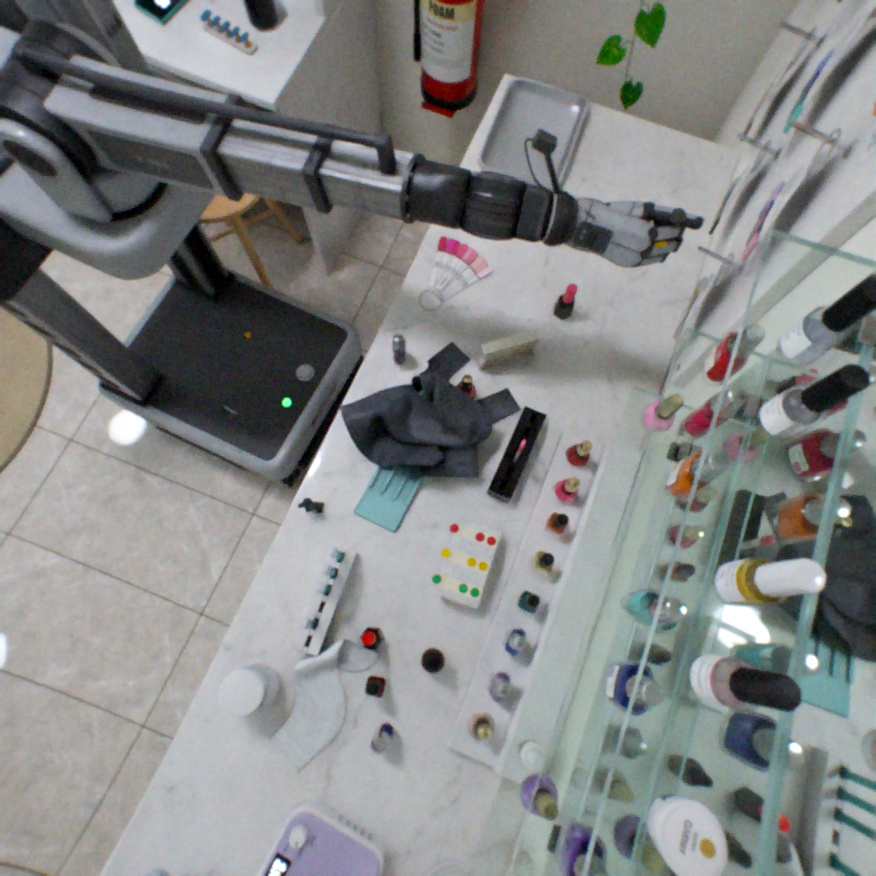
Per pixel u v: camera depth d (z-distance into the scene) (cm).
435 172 74.5
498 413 102.4
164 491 185.2
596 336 107.5
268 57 141.1
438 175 74.3
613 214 74.2
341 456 99.6
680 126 164.6
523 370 105.1
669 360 106.5
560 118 121.0
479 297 109.0
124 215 97.4
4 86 80.8
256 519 183.6
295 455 168.2
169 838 83.5
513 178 74.1
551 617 87.0
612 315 108.8
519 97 122.2
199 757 86.2
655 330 108.2
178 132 78.4
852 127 62.7
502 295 109.3
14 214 97.6
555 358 106.0
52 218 97.0
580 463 95.0
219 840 83.5
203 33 142.3
